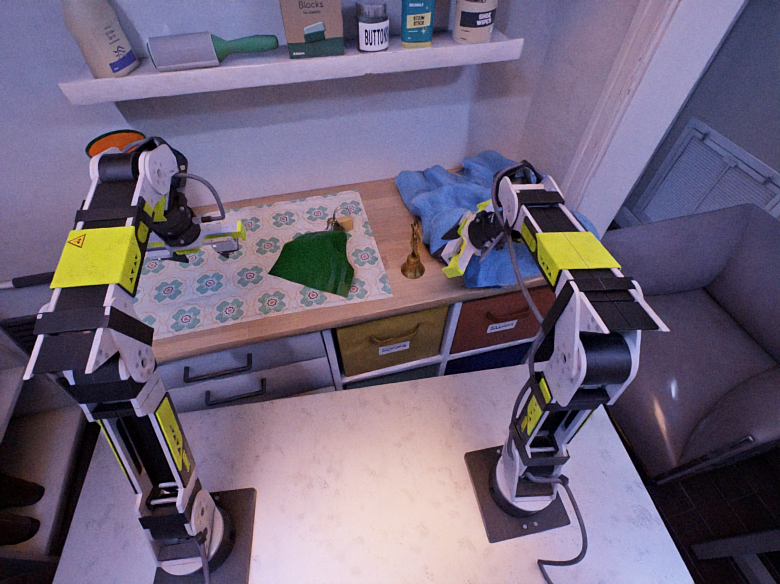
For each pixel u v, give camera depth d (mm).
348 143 982
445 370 1161
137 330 428
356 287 839
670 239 1284
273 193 1040
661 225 1293
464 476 702
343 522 656
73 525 652
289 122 904
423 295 826
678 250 1289
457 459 721
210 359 805
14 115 761
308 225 963
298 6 673
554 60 902
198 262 883
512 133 1081
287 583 604
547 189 573
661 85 706
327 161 1006
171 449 481
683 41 649
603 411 779
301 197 1034
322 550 631
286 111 883
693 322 1310
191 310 799
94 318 381
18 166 833
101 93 650
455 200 957
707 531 1355
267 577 609
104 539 640
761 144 1560
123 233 434
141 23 701
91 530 648
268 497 680
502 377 825
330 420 766
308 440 742
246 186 1004
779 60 1453
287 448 732
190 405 930
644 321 358
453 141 1054
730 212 1337
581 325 384
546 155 999
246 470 708
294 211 997
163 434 470
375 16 700
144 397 440
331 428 756
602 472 707
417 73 890
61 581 605
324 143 966
